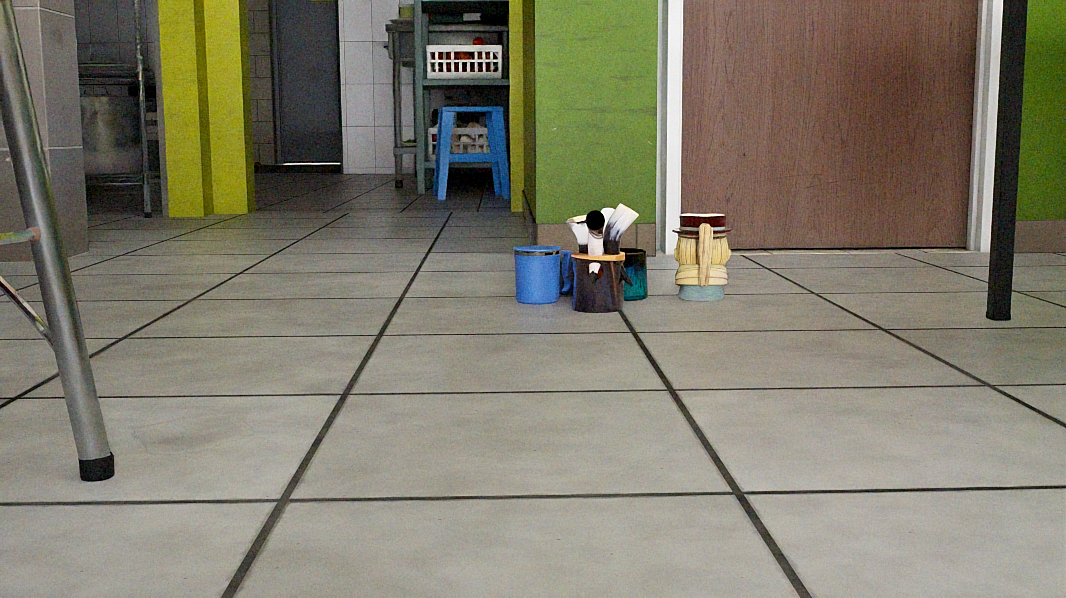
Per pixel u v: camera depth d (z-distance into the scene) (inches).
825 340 67.53
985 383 55.97
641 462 43.11
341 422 49.23
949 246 116.61
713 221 81.80
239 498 39.11
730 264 105.25
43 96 107.66
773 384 56.05
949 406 51.41
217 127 170.24
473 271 101.10
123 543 34.86
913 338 68.00
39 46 106.92
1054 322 73.25
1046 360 61.37
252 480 41.12
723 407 51.51
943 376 57.60
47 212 39.28
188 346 66.72
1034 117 111.50
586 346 66.09
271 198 210.76
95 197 217.86
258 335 70.18
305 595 30.93
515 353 64.15
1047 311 77.63
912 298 83.85
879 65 113.51
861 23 112.81
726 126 113.92
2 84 38.23
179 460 43.65
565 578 32.02
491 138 214.42
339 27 317.50
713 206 115.12
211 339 68.92
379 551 34.14
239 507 38.18
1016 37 71.27
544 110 109.75
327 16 409.85
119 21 315.15
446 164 202.34
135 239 132.78
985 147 112.70
